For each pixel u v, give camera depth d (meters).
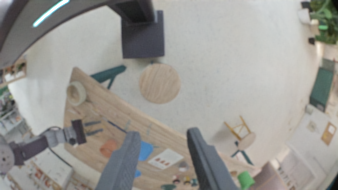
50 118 1.492
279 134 1.714
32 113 1.496
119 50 1.110
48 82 1.215
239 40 1.045
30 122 1.645
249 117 1.440
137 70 1.194
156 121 0.554
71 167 2.091
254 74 1.190
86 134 0.394
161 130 0.552
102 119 0.534
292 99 1.344
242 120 1.325
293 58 1.026
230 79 1.224
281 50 1.016
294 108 1.441
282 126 1.614
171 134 0.562
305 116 1.456
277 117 1.488
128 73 1.205
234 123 1.467
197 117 1.410
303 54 0.941
